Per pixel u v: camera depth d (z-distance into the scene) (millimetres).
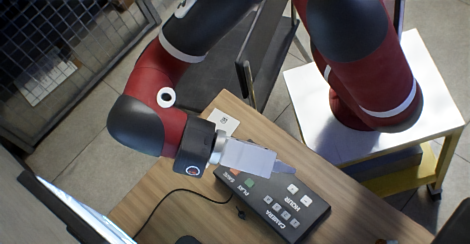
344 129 1324
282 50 1639
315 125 1347
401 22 875
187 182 1184
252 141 1169
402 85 783
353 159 1286
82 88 2264
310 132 1342
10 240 1138
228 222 1119
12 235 1181
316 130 1340
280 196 1087
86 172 2133
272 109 2068
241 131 1212
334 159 1294
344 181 1102
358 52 657
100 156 2152
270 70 1616
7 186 1571
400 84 775
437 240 126
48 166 2188
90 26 2497
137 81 871
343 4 593
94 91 2313
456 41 2019
